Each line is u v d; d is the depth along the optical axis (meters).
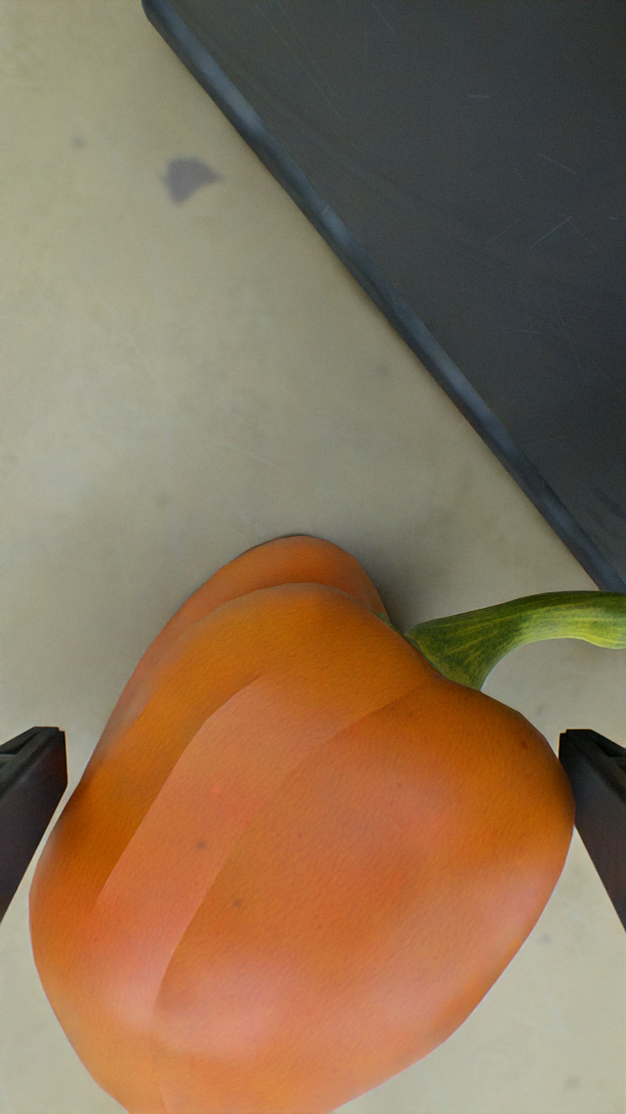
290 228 0.176
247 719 0.116
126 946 0.114
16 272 0.171
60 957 0.117
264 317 0.177
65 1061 0.183
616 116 0.074
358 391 0.180
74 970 0.115
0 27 0.168
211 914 0.113
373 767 0.114
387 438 0.181
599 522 0.148
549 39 0.074
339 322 0.178
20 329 0.172
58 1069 0.183
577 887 0.192
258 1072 0.111
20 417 0.173
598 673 0.189
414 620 0.184
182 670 0.122
